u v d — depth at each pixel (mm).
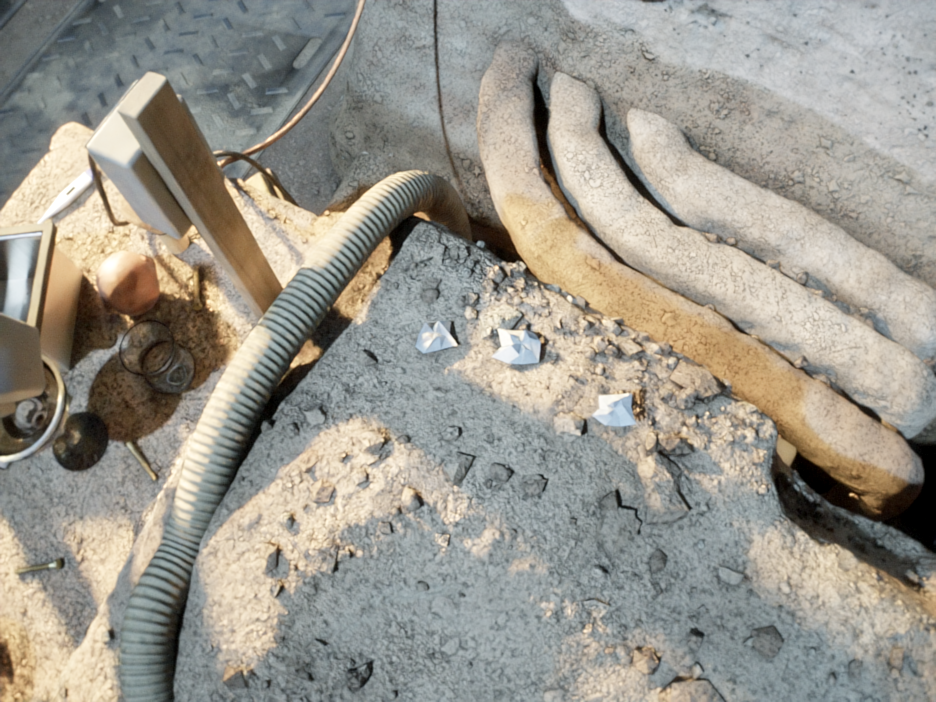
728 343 1237
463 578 642
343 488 646
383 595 636
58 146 975
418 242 793
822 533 766
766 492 681
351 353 741
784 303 1257
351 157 1864
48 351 814
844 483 1232
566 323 764
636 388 719
